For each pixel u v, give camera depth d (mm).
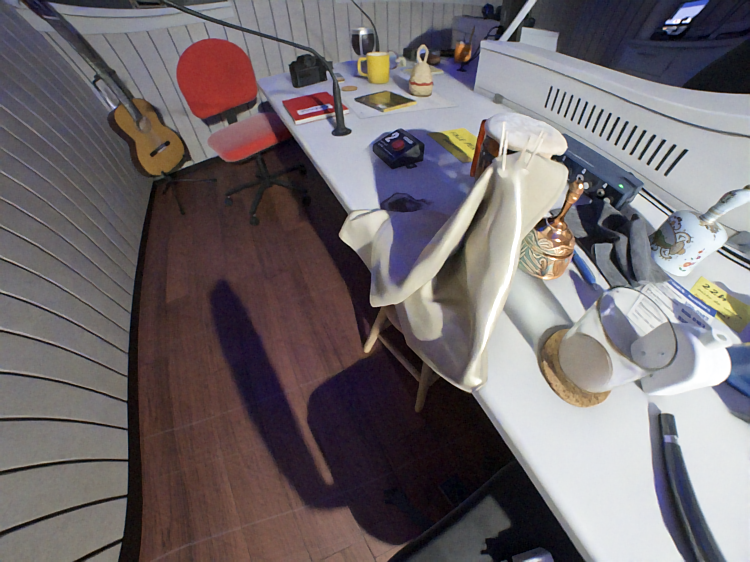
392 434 880
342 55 1901
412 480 789
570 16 2398
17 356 561
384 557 648
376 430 889
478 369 257
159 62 1357
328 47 1808
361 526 705
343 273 1310
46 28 1100
